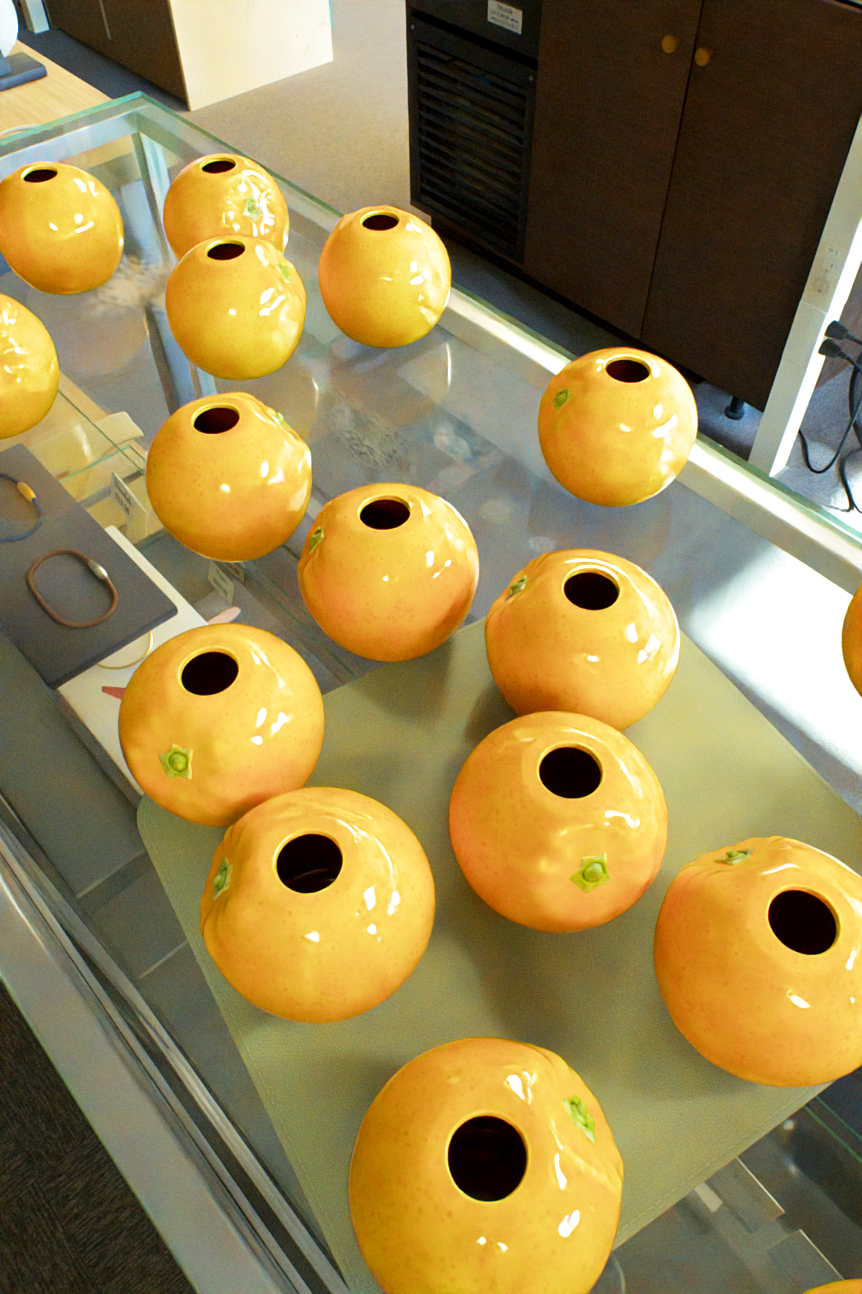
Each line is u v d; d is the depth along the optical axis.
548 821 0.374
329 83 3.202
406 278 0.642
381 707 0.502
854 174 1.520
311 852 0.440
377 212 0.658
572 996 0.411
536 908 0.383
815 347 1.751
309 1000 0.358
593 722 0.408
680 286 1.997
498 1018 0.405
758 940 0.343
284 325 0.639
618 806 0.378
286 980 0.354
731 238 1.841
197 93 3.057
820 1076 0.346
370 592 0.466
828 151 1.604
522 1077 0.319
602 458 0.547
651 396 0.538
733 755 0.483
